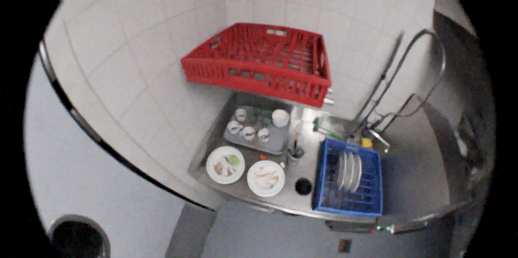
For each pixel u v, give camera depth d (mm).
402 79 607
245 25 707
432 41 296
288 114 1196
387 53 551
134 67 320
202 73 461
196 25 522
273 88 433
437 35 159
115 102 287
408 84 603
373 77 709
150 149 483
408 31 375
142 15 255
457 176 224
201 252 1185
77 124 162
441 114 513
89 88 180
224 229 1401
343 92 886
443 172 277
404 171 603
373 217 706
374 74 691
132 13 216
